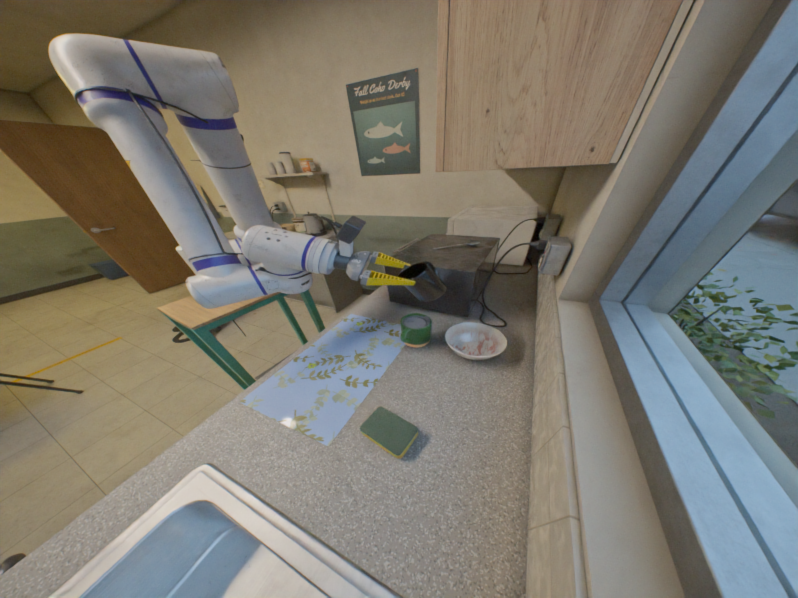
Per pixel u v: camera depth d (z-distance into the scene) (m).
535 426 0.437
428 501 0.366
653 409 0.279
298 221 2.085
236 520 0.356
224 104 0.540
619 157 0.422
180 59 0.464
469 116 0.456
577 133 0.413
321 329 1.311
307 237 0.483
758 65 0.266
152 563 0.358
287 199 2.178
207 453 0.447
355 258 0.516
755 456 0.230
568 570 0.210
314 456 0.433
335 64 1.378
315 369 0.626
